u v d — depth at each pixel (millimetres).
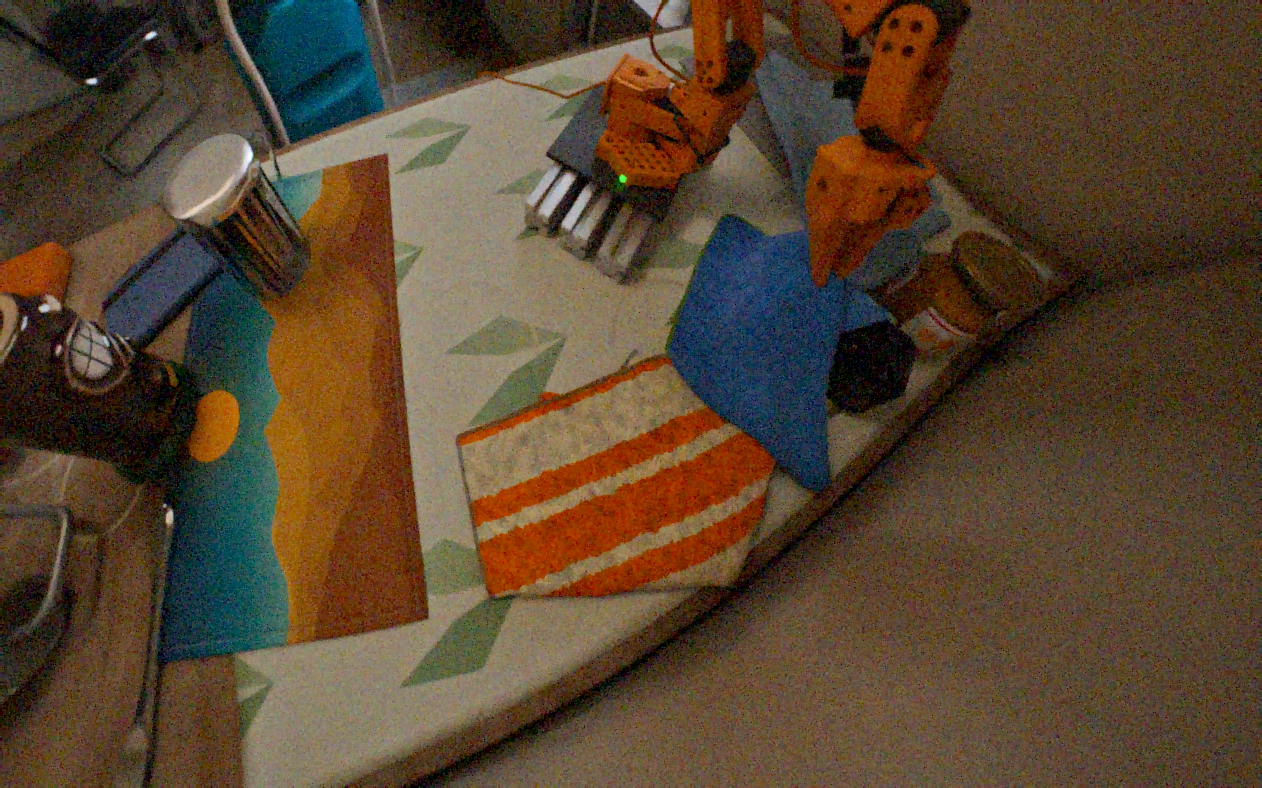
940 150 456
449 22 2063
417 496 282
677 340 331
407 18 2104
